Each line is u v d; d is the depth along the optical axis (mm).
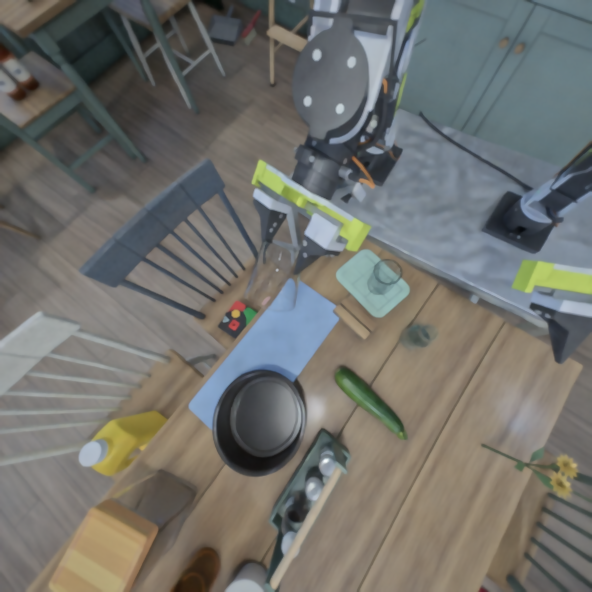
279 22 2168
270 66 1875
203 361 1230
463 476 565
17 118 1356
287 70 2018
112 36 2033
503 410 597
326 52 203
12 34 1443
